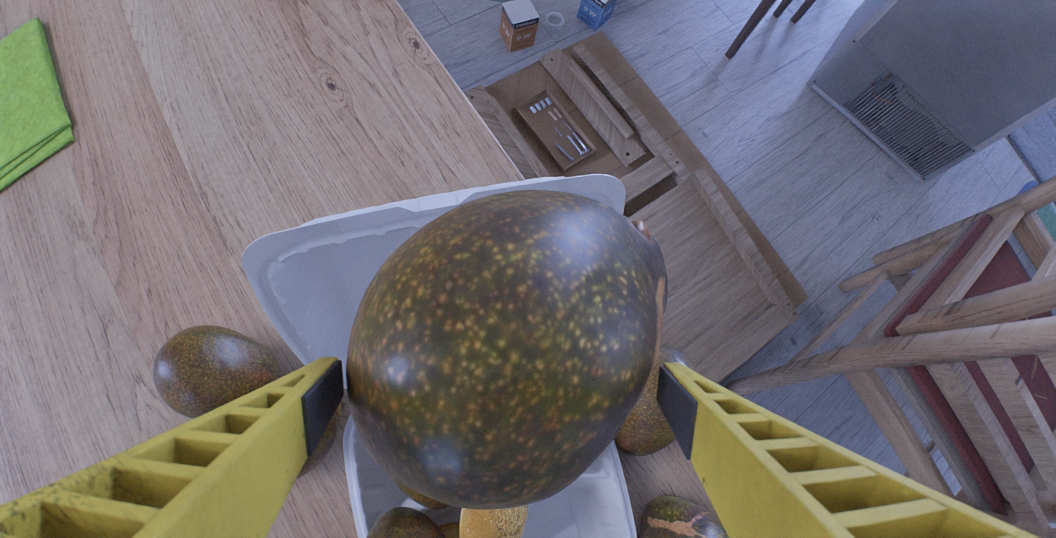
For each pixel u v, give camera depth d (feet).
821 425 4.153
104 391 1.320
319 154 1.637
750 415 0.319
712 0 5.359
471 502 0.348
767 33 5.342
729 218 4.230
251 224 1.538
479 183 1.687
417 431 0.330
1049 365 1.644
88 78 1.589
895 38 4.131
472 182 1.685
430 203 0.924
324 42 1.760
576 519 1.427
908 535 0.199
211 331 1.244
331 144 1.653
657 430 1.325
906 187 5.038
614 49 4.932
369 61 1.762
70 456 1.244
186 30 1.699
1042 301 1.845
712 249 4.251
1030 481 2.321
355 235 0.851
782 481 0.235
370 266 1.093
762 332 4.067
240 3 1.762
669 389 0.401
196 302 1.444
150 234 1.477
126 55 1.637
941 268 2.893
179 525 0.182
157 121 1.585
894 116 4.795
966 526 0.189
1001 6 3.286
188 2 1.735
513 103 4.595
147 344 1.383
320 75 1.720
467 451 0.326
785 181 4.804
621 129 4.551
